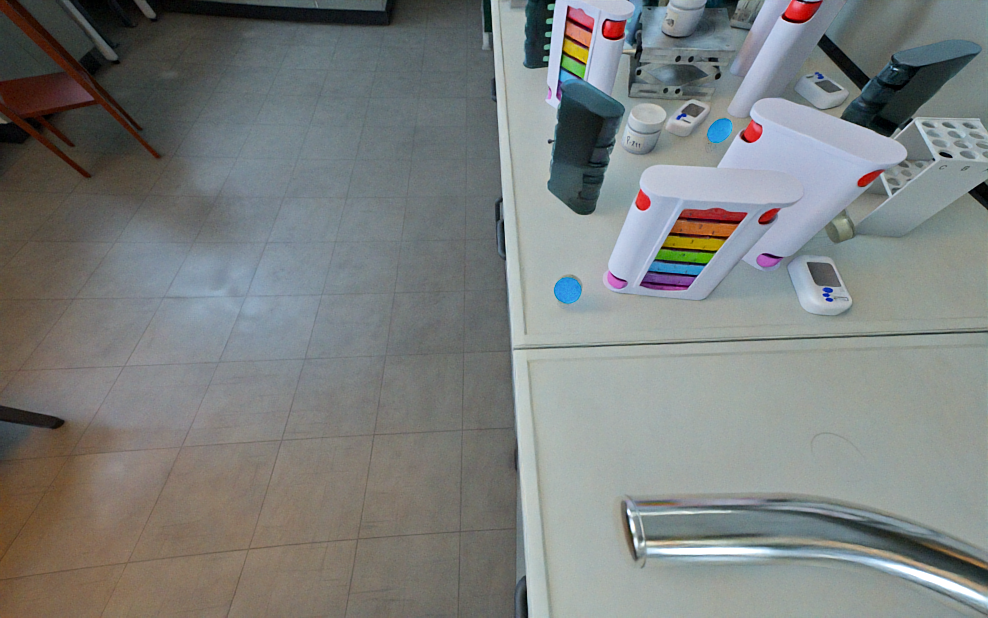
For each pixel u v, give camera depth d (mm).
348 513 1167
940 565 263
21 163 1979
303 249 1737
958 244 555
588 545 355
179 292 1600
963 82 625
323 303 1581
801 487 385
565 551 352
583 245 557
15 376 1403
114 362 1432
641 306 499
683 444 404
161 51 2586
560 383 440
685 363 455
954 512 378
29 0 2109
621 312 494
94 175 1956
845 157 395
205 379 1398
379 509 1173
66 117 2185
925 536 271
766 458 399
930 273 529
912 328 481
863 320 489
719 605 334
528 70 820
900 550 266
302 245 1750
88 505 1189
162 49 2599
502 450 1268
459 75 2564
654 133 640
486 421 1320
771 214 375
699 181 372
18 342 1472
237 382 1392
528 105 751
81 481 1223
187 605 1060
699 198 359
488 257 1727
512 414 1334
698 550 264
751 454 400
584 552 352
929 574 263
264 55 2623
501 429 1305
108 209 1839
